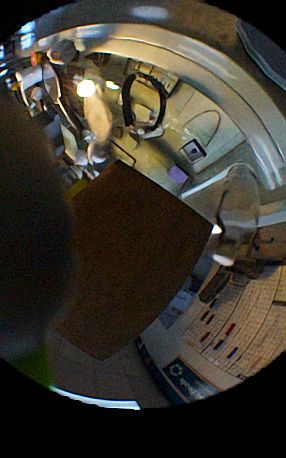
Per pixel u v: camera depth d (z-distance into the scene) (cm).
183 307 487.7
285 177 45.6
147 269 15.4
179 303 491.0
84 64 39.1
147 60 6.9
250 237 115.3
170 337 124.8
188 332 114.6
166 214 19.5
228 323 75.8
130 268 15.3
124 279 14.5
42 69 10.0
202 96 31.1
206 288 92.0
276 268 79.2
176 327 142.2
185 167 67.5
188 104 37.8
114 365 56.2
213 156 49.6
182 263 16.0
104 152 21.8
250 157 65.4
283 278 55.3
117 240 17.0
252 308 68.9
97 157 22.1
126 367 57.7
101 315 11.3
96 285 13.6
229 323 78.5
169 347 100.9
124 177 22.2
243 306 85.5
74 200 19.2
